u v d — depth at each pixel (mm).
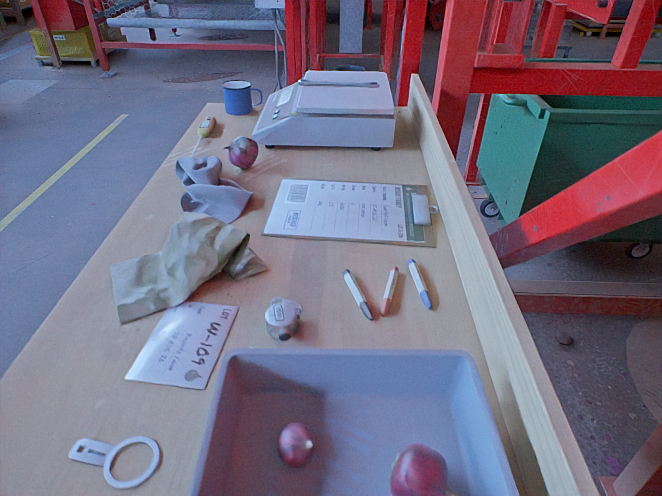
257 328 648
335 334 639
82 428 520
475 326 654
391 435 512
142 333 638
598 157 1737
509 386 519
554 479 407
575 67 1355
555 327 1851
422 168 1061
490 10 1289
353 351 525
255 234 838
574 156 1738
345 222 863
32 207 2575
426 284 728
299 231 837
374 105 1072
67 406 543
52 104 3959
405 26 2223
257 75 4714
